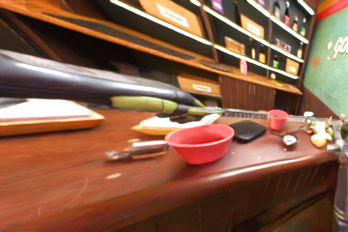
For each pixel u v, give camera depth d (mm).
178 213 608
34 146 326
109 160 320
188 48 1696
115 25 1460
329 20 1672
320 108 1734
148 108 216
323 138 607
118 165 314
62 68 185
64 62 1248
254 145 455
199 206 645
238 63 1942
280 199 1091
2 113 349
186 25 1458
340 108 1308
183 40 1654
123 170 308
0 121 323
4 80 168
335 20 1537
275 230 1001
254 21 1780
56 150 325
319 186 1462
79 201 268
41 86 175
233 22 1543
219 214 761
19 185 280
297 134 634
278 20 1697
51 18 1124
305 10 1887
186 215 638
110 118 406
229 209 782
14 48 1175
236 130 455
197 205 632
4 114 348
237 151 408
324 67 1710
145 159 331
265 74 2193
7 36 1150
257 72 2119
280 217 932
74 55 1288
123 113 429
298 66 2391
